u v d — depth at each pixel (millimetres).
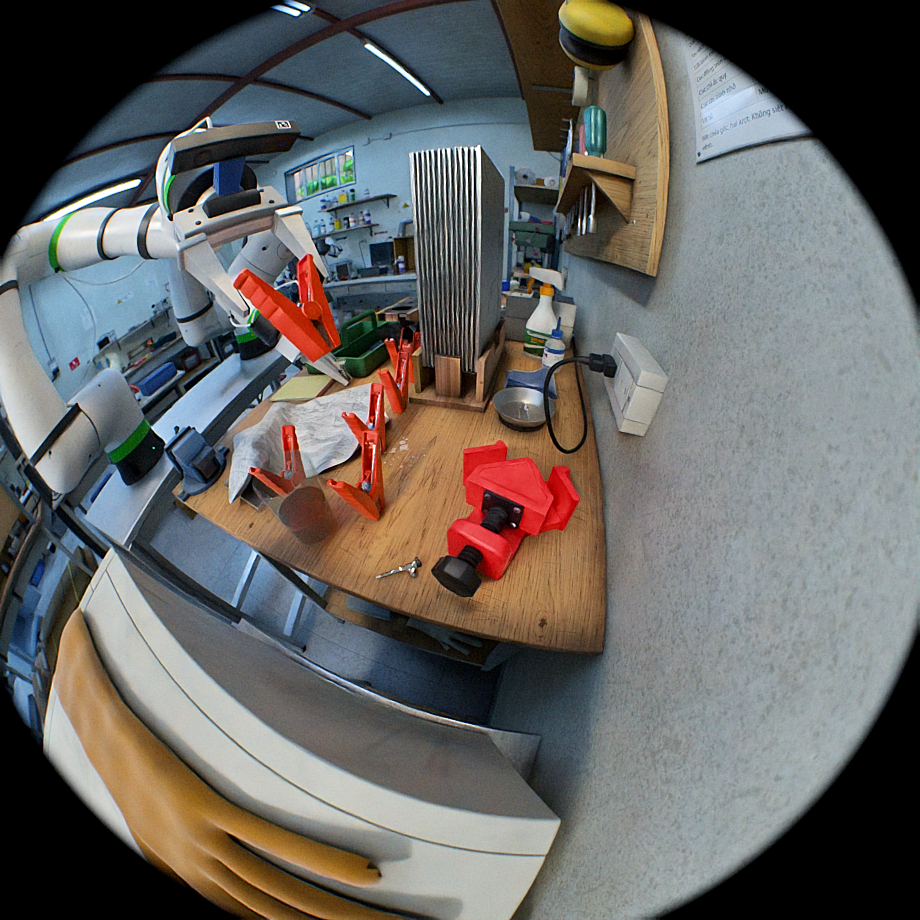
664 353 211
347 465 394
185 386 2937
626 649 177
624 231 226
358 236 2608
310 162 1832
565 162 557
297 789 50
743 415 102
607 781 97
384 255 2483
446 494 353
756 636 60
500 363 598
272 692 117
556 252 1634
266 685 124
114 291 1280
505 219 2157
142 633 81
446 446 417
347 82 626
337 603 853
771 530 72
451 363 446
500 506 284
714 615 96
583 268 675
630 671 156
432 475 377
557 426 450
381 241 2621
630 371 236
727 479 114
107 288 1150
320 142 1601
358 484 304
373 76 615
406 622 816
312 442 429
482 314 405
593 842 52
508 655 492
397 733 153
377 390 375
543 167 1606
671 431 194
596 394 476
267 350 800
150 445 398
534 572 275
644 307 254
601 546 291
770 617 56
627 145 138
